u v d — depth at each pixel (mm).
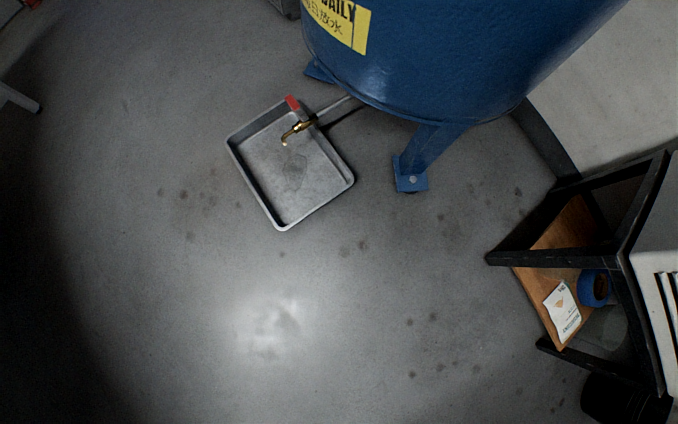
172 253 665
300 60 774
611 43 343
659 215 240
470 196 712
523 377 624
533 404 606
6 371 531
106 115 735
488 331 649
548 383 618
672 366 201
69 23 842
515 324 653
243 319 643
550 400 606
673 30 209
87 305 623
